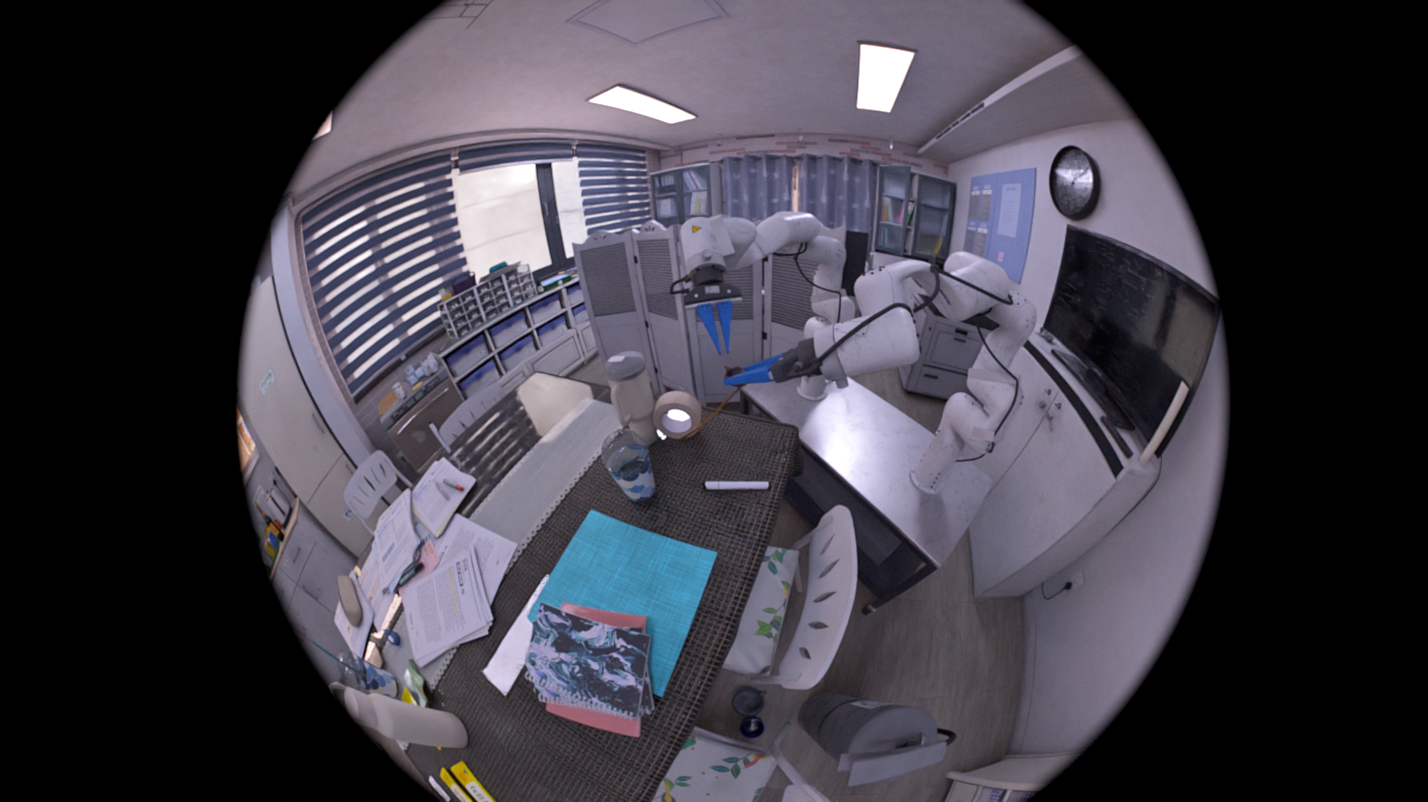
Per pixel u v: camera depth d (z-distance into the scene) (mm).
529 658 251
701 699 276
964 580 881
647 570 462
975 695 419
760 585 640
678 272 1346
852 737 246
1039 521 575
